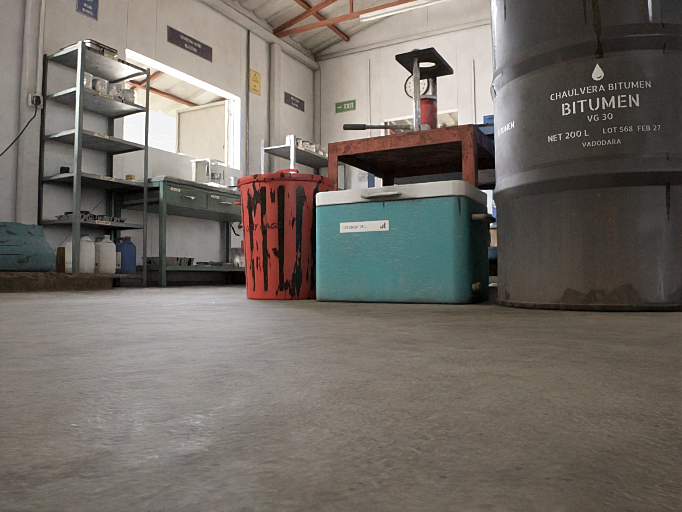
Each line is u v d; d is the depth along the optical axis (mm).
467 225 1489
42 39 3776
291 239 1816
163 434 266
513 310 1199
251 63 6095
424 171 2602
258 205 1831
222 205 4737
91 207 4234
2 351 555
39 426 276
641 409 305
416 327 823
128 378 413
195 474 211
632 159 1112
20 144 3686
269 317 1039
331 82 7170
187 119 6223
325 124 7191
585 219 1151
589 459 224
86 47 3688
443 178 3011
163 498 187
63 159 4023
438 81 6450
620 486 194
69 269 3702
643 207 1104
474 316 1034
